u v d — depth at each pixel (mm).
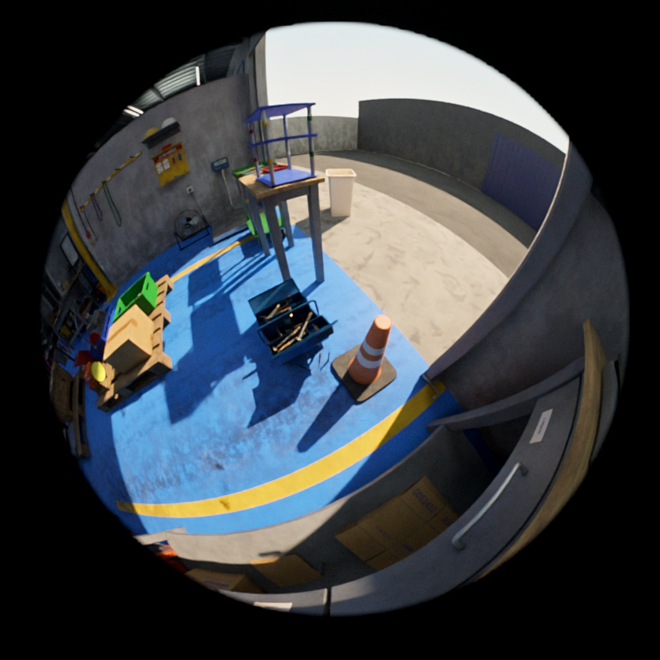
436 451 532
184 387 853
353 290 1255
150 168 874
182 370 915
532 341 351
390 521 360
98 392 509
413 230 1760
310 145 563
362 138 6884
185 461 594
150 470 469
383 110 4629
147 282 971
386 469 655
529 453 115
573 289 173
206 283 1351
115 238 1058
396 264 1415
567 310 206
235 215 1960
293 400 859
